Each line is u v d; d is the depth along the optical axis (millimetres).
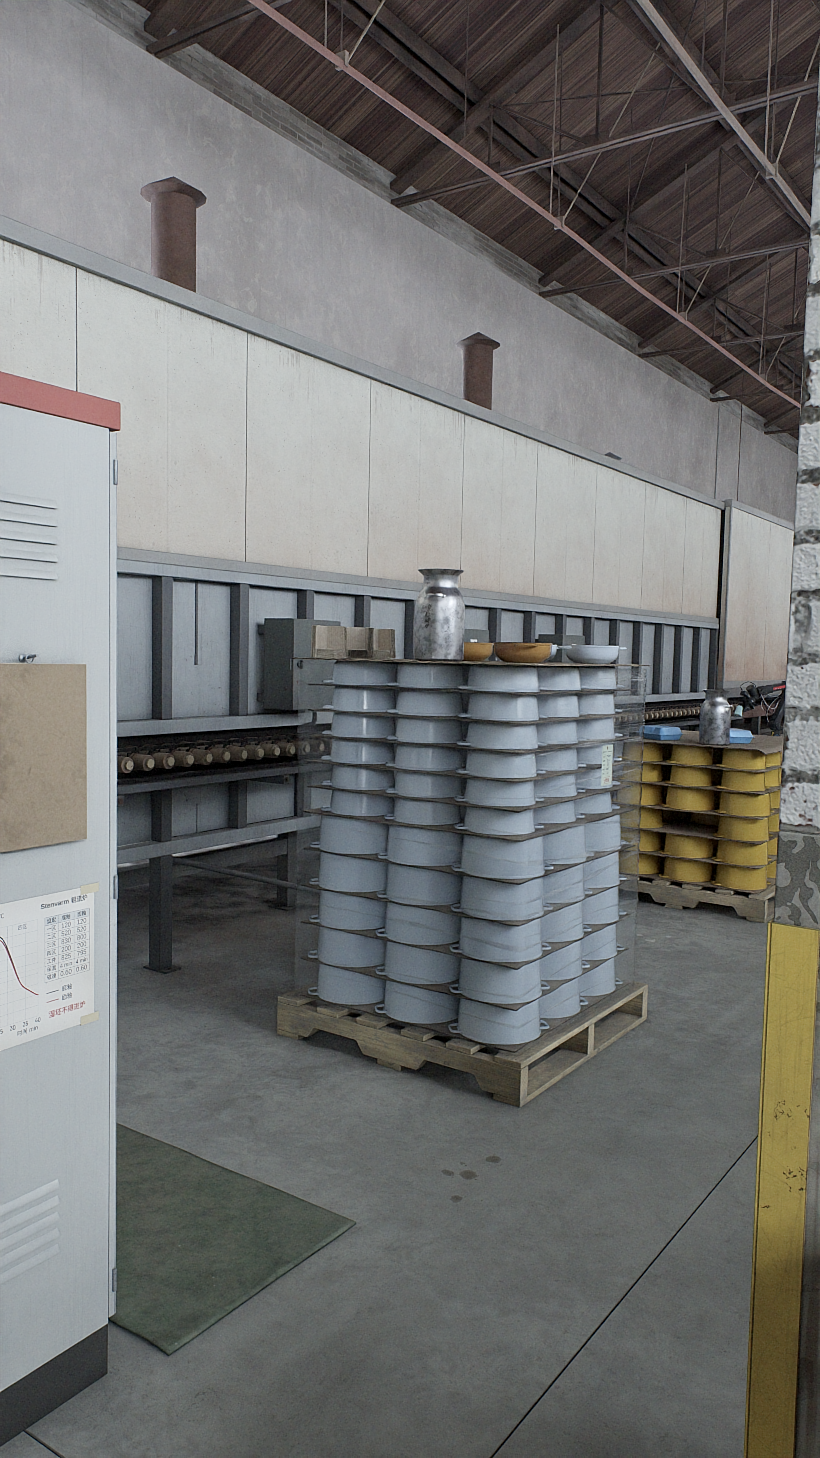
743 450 21617
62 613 1820
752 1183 2797
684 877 5869
